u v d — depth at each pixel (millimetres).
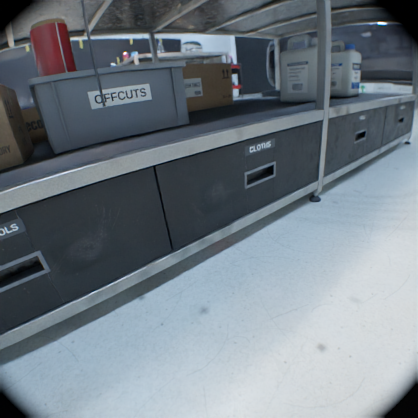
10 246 337
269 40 9054
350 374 329
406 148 1328
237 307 480
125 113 591
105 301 532
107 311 505
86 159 415
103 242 428
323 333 401
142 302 520
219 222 589
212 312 476
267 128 576
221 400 326
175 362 389
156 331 449
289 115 633
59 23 464
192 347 411
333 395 307
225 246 670
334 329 404
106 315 495
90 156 437
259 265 584
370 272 511
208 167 514
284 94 1046
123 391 349
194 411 316
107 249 437
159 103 634
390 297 441
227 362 379
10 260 343
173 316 477
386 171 1031
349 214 743
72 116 522
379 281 484
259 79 10235
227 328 439
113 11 929
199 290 534
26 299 374
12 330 369
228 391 337
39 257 367
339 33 3293
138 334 446
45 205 352
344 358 354
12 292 357
